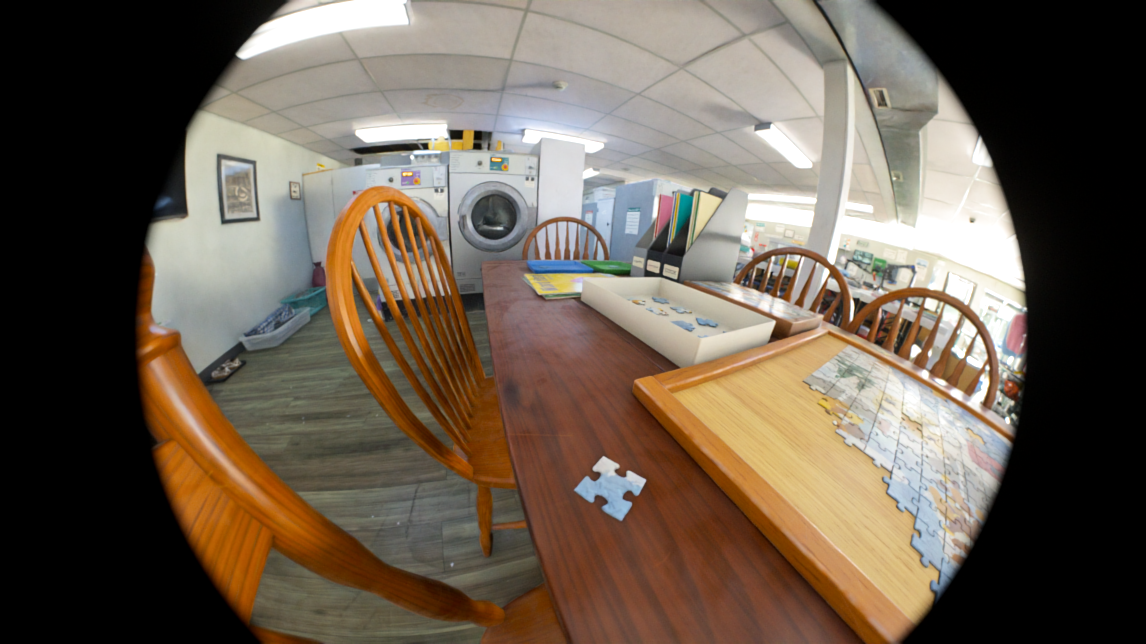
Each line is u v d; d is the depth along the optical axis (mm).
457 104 1893
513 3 693
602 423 188
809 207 4084
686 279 610
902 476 97
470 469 417
